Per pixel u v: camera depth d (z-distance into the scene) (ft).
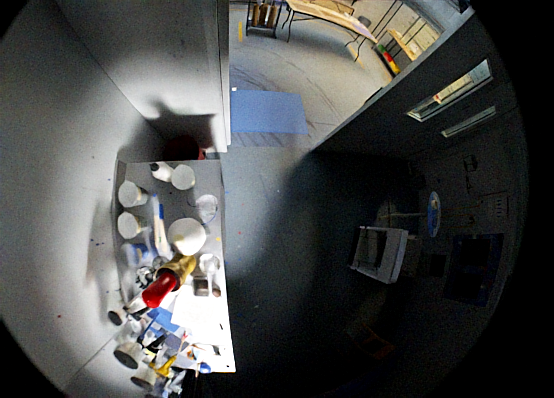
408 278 5.117
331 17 4.864
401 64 7.092
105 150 1.765
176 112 2.898
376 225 5.499
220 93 2.469
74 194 1.155
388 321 4.516
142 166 2.262
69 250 0.925
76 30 0.518
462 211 2.710
